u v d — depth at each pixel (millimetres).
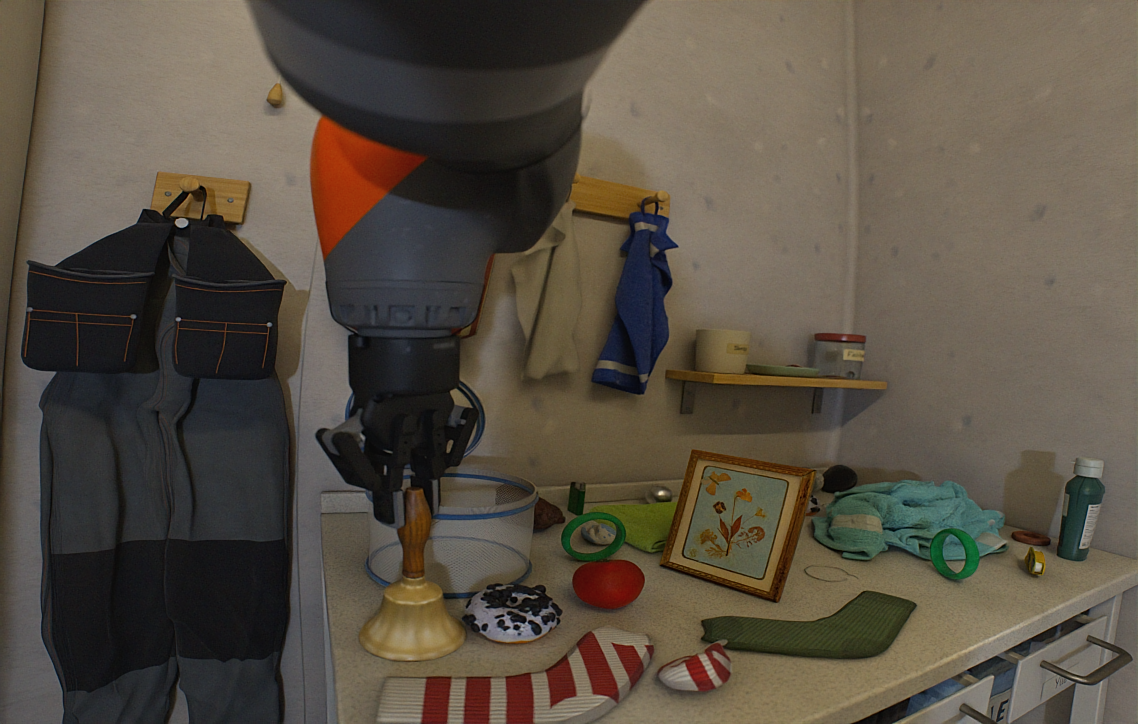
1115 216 667
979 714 423
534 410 822
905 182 984
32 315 448
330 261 329
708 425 962
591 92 829
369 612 425
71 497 519
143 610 578
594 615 457
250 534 625
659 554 627
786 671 365
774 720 305
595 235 847
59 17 531
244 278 568
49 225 542
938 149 917
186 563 586
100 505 534
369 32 134
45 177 537
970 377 856
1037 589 512
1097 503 593
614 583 452
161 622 582
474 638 400
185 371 515
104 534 538
